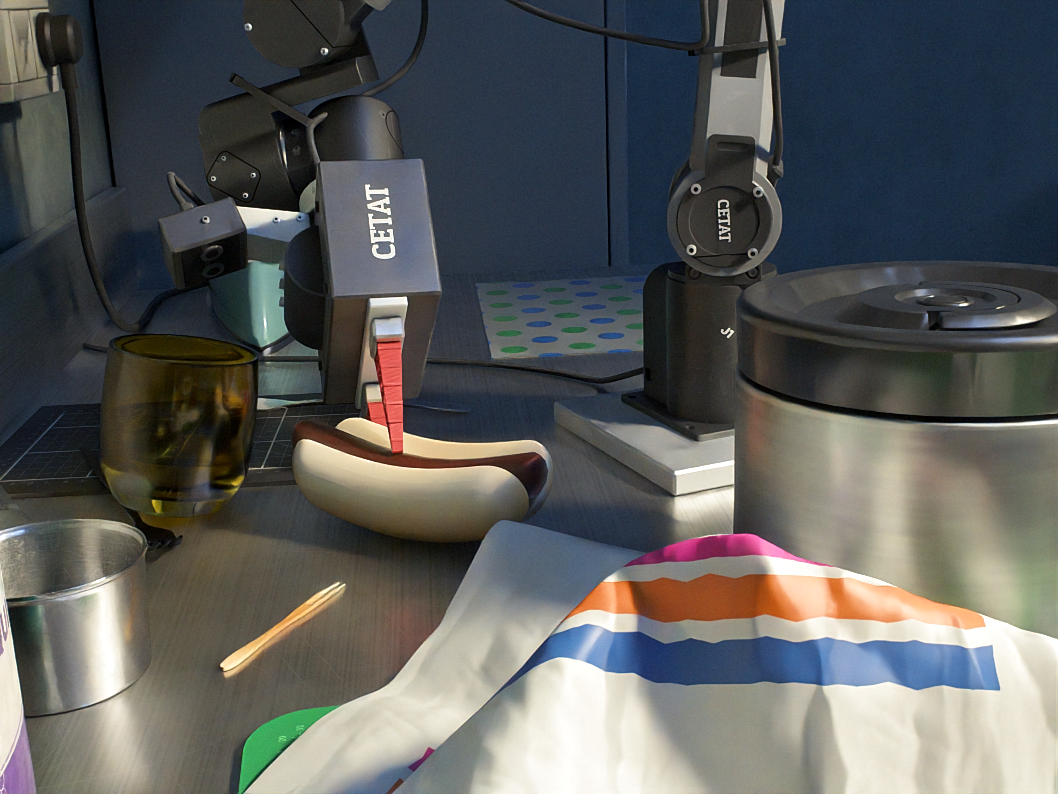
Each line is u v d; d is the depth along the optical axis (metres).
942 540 0.493
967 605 0.497
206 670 0.552
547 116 1.320
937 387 0.480
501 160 1.329
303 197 0.755
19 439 0.851
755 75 0.727
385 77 1.298
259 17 0.743
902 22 2.001
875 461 0.496
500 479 0.628
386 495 0.655
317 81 0.761
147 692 0.536
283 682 0.540
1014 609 0.496
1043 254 2.120
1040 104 2.052
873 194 2.071
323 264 0.709
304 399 0.913
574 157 1.333
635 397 0.839
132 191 1.310
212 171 0.775
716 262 0.742
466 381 0.953
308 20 0.741
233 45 1.279
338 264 0.681
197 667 0.555
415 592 0.617
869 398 0.493
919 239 2.097
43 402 0.941
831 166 2.054
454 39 1.292
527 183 1.337
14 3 0.909
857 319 0.542
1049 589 0.496
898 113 2.039
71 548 0.578
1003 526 0.488
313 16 0.740
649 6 1.966
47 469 0.793
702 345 0.769
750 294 0.566
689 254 0.740
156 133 1.296
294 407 0.896
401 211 0.700
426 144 1.319
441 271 1.356
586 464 0.775
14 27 0.900
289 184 0.771
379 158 0.756
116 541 0.572
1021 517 0.488
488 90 1.308
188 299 1.256
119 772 0.481
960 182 2.077
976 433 0.481
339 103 0.767
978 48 2.020
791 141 2.038
